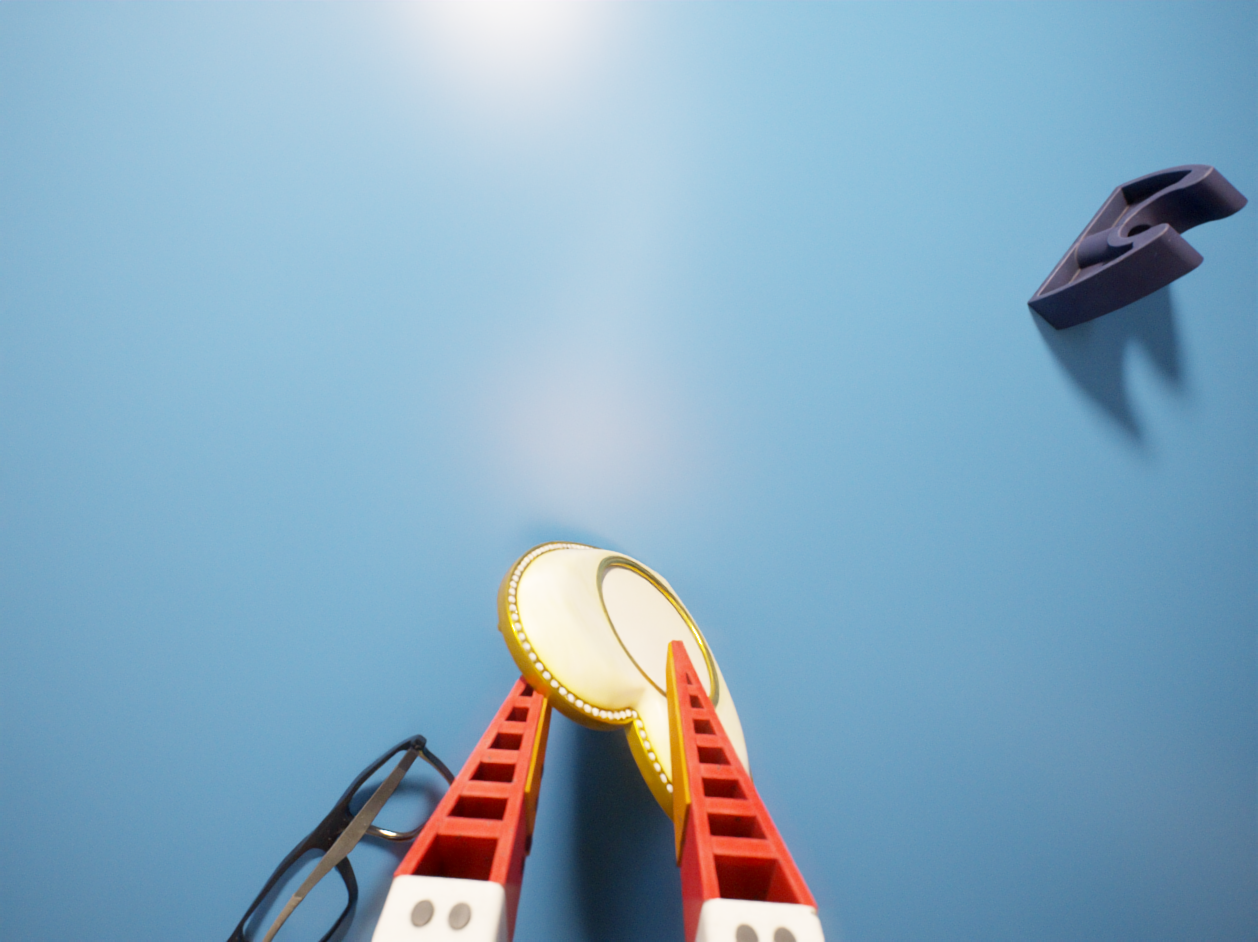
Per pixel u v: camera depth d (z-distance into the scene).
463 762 0.264
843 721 0.280
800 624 0.276
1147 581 0.291
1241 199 0.231
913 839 0.285
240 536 0.253
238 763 0.256
